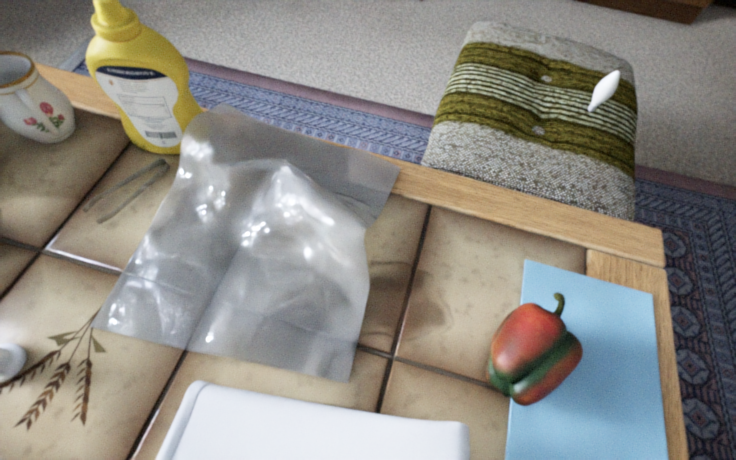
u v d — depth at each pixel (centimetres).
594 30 175.6
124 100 46.2
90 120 55.5
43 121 46.9
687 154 141.5
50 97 49.4
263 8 165.1
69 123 52.4
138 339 41.5
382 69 151.7
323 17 165.2
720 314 110.3
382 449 28.9
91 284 44.0
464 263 48.9
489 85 87.3
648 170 135.2
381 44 159.2
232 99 136.8
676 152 141.6
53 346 40.5
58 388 38.7
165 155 53.6
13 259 44.8
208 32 154.7
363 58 154.1
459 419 40.0
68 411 37.8
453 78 91.1
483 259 49.4
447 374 42.4
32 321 41.6
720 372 102.1
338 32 161.0
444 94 89.7
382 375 41.6
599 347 44.5
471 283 47.6
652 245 52.3
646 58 168.1
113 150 53.3
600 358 43.9
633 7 182.6
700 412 96.8
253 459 30.6
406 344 43.4
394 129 135.6
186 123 49.9
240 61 147.9
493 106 84.1
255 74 143.9
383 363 42.2
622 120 86.2
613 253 51.5
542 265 49.2
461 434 28.8
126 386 39.2
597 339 45.0
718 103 156.7
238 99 137.1
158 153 53.6
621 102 88.7
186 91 47.6
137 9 158.2
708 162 140.2
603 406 41.4
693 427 95.0
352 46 157.2
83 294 43.4
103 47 40.8
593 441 39.7
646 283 49.4
